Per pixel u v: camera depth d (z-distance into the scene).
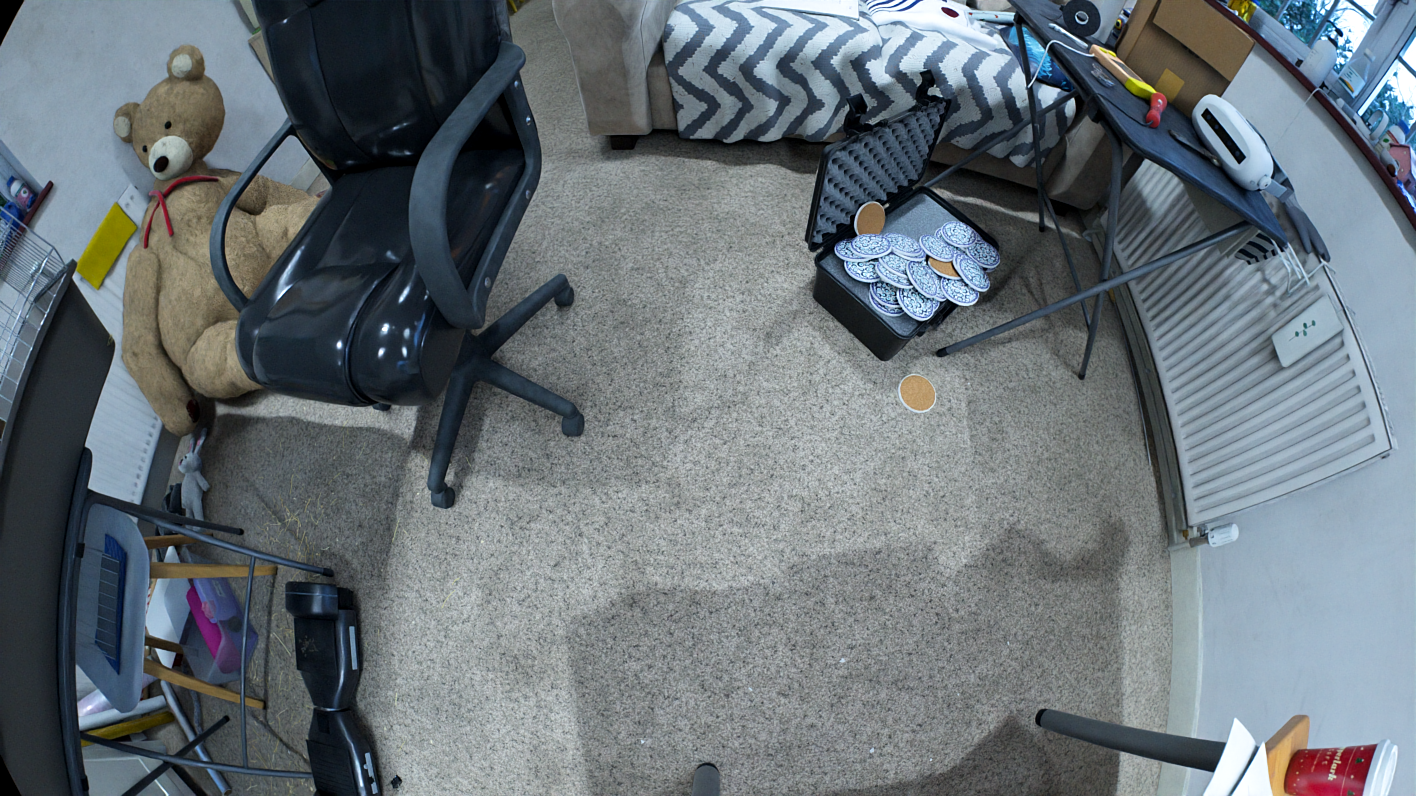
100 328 0.268
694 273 1.180
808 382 1.053
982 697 0.756
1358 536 0.270
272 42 0.374
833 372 1.064
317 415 1.016
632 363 1.073
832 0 1.058
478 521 0.917
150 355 0.705
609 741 0.739
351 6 0.395
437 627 0.816
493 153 0.645
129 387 0.694
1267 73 0.389
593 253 1.214
